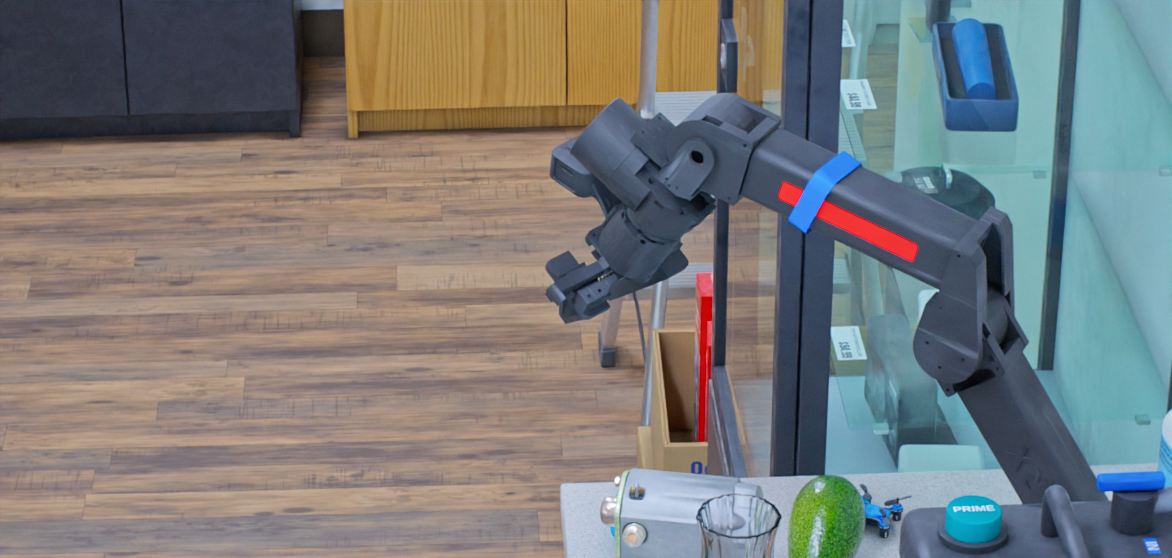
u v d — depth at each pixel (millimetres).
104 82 5566
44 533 4461
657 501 2572
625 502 2576
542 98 5616
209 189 5470
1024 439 2453
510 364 4905
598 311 2597
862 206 2433
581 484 2866
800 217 2462
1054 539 2198
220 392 4828
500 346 4958
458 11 5528
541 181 5492
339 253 5248
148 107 5594
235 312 5062
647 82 4460
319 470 4619
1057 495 2169
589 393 4822
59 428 4729
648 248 2562
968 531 2181
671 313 5054
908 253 2432
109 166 5557
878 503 2833
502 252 5249
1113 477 2194
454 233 5313
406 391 4830
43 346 4961
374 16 5524
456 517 4502
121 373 4882
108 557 4405
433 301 5094
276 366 4902
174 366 4902
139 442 4692
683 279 4780
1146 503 2190
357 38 5542
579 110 5686
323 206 5408
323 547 4437
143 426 4735
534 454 4659
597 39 5567
